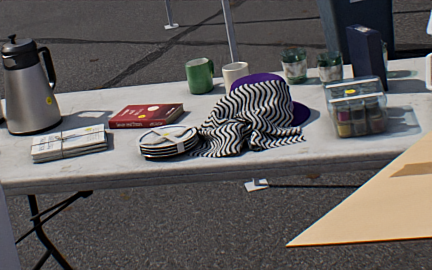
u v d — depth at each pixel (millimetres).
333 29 5941
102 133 3280
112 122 3389
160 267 4151
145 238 4421
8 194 3146
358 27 3323
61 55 7452
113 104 3636
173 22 7771
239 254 4136
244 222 4397
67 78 6880
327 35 6090
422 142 1823
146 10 8280
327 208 4382
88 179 3071
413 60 3509
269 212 4445
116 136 3325
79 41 7735
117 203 4818
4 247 2314
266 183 4719
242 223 4391
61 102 3763
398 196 1602
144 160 3088
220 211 4540
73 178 3082
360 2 5858
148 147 3055
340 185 4573
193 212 4580
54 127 3508
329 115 3166
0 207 2384
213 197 4691
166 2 7608
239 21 7464
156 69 6714
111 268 4217
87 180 3072
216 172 2973
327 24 6030
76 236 4561
